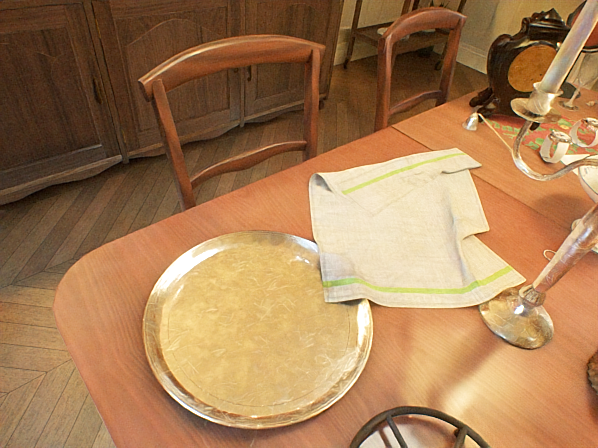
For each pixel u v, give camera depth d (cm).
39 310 136.1
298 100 241.3
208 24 175.0
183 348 51.7
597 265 72.2
